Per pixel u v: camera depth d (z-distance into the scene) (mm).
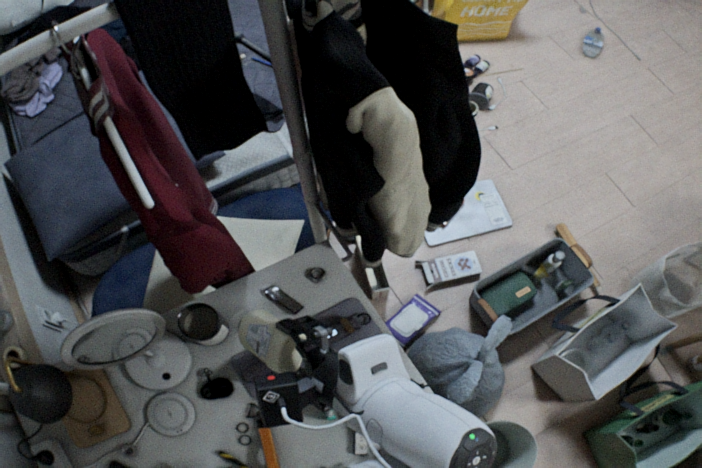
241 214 1722
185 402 984
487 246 1911
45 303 1557
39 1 1916
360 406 580
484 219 1934
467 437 503
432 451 501
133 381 1007
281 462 947
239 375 1011
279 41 715
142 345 891
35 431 957
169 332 1034
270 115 1799
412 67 832
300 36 715
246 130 861
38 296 1531
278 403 606
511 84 2196
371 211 996
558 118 2128
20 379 774
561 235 1876
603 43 2309
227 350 1034
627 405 1451
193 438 964
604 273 1864
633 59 2273
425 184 956
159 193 606
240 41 794
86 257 1703
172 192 623
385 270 1880
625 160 2050
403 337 1738
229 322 1056
